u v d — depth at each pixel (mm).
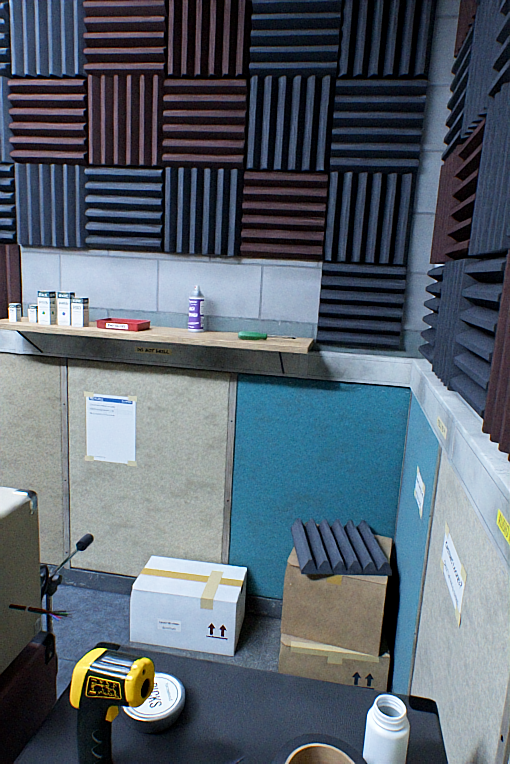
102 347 2093
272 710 702
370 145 1796
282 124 1828
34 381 2181
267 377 2012
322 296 1913
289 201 1903
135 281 2072
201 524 2174
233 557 2177
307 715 697
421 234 1864
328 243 1878
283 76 1799
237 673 762
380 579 1706
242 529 2147
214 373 2044
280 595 2173
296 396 2006
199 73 1844
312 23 1769
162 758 625
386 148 1787
